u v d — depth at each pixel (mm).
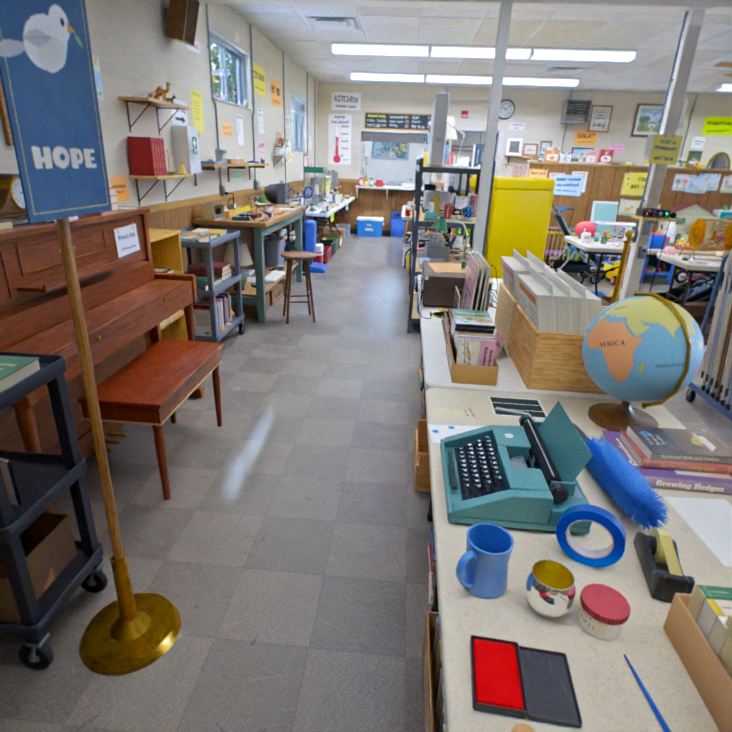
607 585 914
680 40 3888
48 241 2110
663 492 1186
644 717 696
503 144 9751
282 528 2119
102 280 2397
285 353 4005
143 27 3409
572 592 817
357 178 10202
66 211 1109
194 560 1934
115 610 1675
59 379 1462
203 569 1894
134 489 2325
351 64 7658
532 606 842
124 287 2582
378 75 8248
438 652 1490
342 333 4518
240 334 4369
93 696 1439
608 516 915
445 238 6311
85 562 1678
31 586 1403
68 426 1517
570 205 7603
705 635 744
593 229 5293
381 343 4309
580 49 6043
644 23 4924
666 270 7596
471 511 1028
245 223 4360
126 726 1367
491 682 720
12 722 1366
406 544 2058
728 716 666
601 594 831
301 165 8662
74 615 1686
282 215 4968
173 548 1988
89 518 1656
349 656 1585
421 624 1704
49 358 1474
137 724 1373
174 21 3633
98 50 2944
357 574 1899
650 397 1361
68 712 1396
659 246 4882
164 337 3688
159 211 3793
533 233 6389
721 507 1141
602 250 4903
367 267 7337
